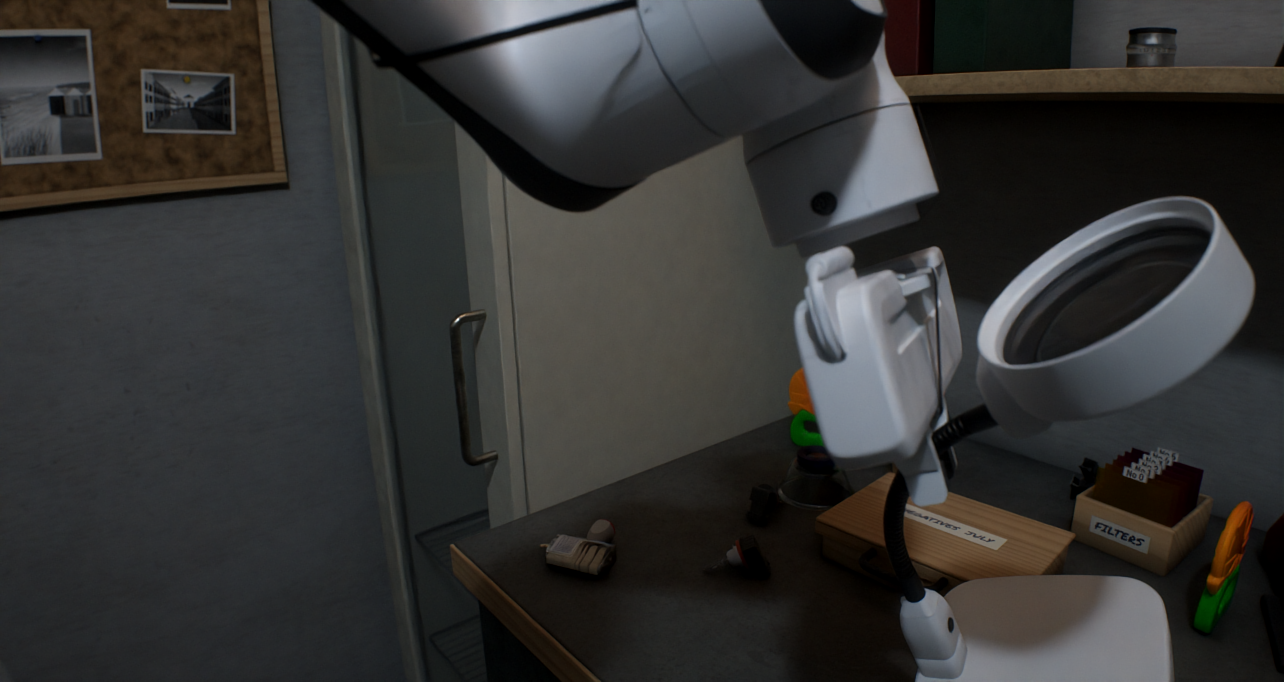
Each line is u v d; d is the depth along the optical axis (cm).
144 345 108.8
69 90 95.2
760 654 60.2
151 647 116.4
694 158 93.0
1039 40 73.9
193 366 113.9
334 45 105.9
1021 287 36.1
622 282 89.6
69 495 105.3
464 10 28.7
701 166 94.0
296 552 129.9
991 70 68.4
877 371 29.9
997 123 89.6
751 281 103.9
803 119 34.8
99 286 103.4
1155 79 55.3
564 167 32.9
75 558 107.1
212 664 123.5
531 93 30.9
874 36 30.5
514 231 79.2
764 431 104.6
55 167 96.1
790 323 111.1
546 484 88.3
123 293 105.7
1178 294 25.5
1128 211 33.2
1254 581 64.9
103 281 103.7
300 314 123.0
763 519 79.6
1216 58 69.7
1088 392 27.9
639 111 29.9
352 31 27.0
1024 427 34.6
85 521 107.3
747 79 28.0
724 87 28.4
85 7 94.3
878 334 30.2
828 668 58.3
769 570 70.6
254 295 117.8
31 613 103.9
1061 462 91.0
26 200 94.1
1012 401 33.9
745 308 104.2
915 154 35.4
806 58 27.4
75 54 94.7
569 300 85.3
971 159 93.2
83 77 96.0
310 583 132.6
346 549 135.9
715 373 102.9
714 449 99.2
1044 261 36.0
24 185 94.1
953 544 66.9
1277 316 69.8
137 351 108.3
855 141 34.4
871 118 34.4
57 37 92.8
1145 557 68.4
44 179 95.5
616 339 90.7
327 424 129.4
